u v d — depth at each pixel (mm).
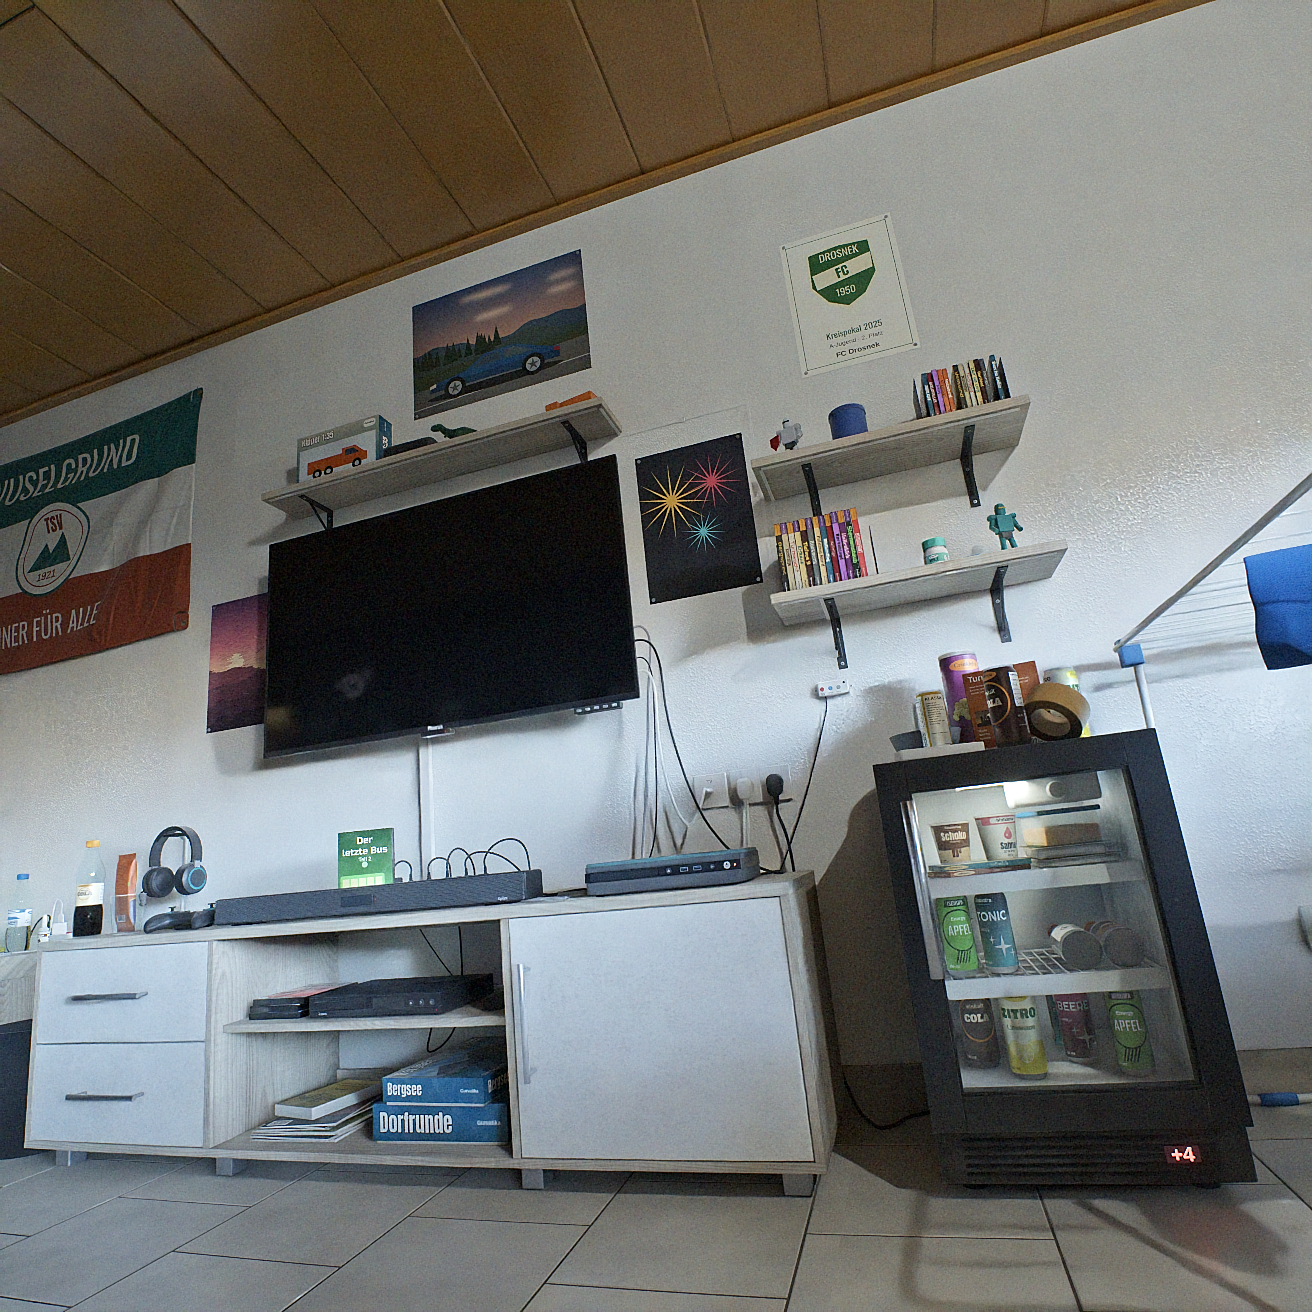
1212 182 1774
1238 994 1440
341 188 2195
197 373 2740
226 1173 1571
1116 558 1671
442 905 1578
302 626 2194
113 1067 1659
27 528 2839
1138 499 1682
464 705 1973
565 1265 1097
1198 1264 924
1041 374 1806
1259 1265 904
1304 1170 1118
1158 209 1800
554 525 2003
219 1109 1583
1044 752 1214
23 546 2842
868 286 1991
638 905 1376
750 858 1492
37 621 2710
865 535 1856
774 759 1811
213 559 2516
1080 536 1704
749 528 1951
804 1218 1165
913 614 1782
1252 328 1680
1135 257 1794
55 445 2914
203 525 2564
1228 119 1792
